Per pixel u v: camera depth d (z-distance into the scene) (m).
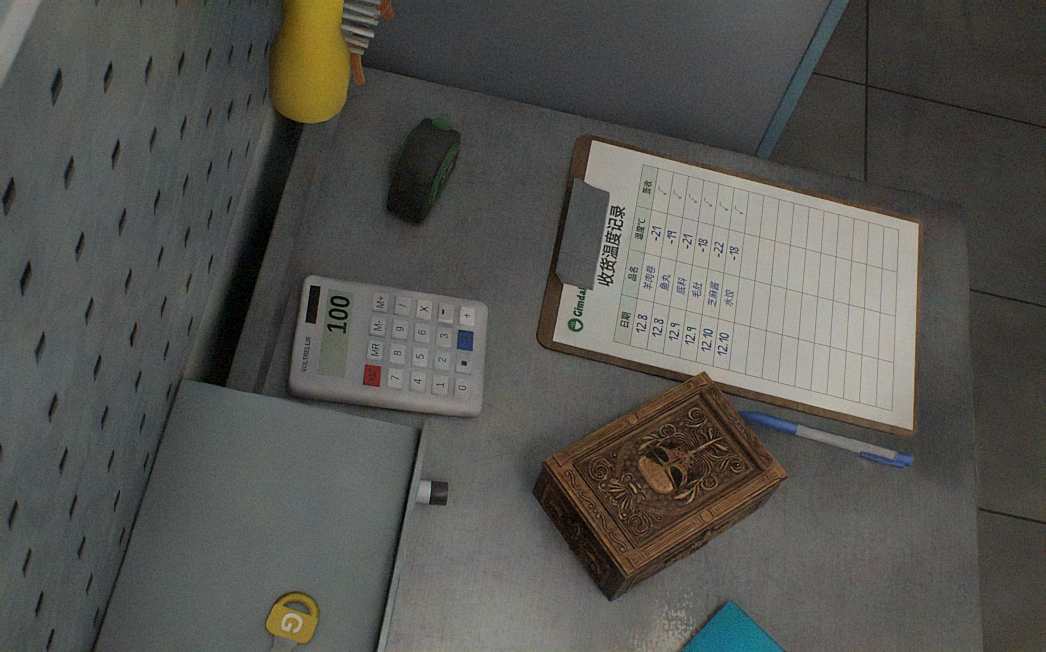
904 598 1.066
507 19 1.282
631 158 1.239
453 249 1.160
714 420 1.057
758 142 1.371
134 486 0.677
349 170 1.184
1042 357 2.297
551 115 1.254
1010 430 2.210
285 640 0.676
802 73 1.290
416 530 1.025
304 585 0.694
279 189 1.238
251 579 0.691
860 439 1.134
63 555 0.552
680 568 1.047
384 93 1.234
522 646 0.994
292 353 1.063
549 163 1.226
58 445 0.504
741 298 1.181
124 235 0.536
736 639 1.016
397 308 1.099
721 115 1.347
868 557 1.079
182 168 0.623
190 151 0.633
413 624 0.988
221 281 1.009
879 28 2.634
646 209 1.212
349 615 0.690
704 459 1.037
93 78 0.444
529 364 1.116
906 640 1.049
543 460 1.073
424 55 1.335
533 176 1.215
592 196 1.201
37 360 0.450
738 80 1.305
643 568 0.995
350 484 0.727
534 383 1.107
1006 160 2.514
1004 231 2.425
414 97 1.237
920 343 1.195
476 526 1.035
